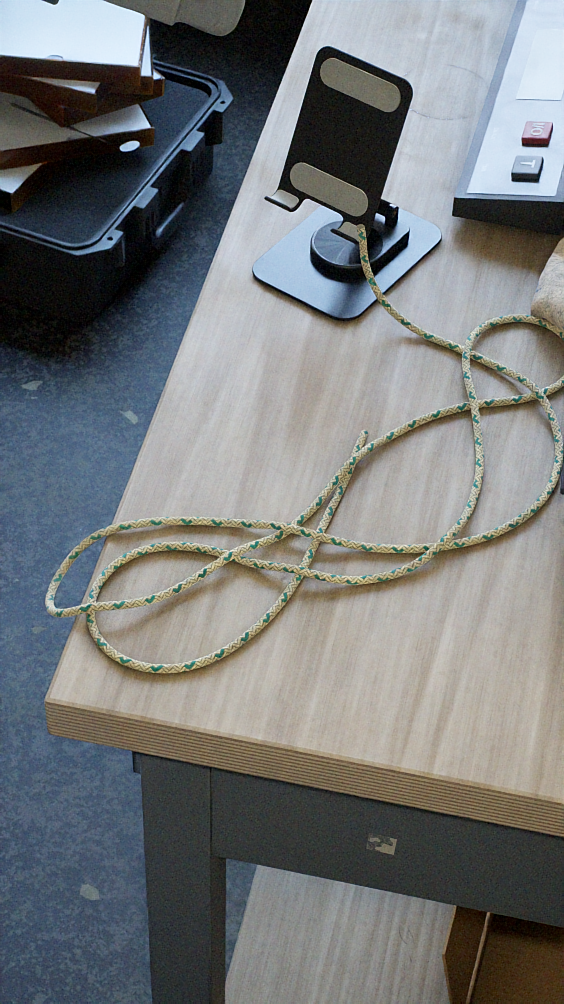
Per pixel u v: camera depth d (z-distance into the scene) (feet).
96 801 6.653
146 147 8.470
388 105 3.736
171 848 3.691
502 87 4.345
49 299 8.246
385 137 3.759
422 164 4.277
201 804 3.562
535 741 3.234
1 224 8.017
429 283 4.009
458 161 4.288
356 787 3.245
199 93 8.745
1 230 8.017
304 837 3.565
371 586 3.453
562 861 3.440
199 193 8.898
